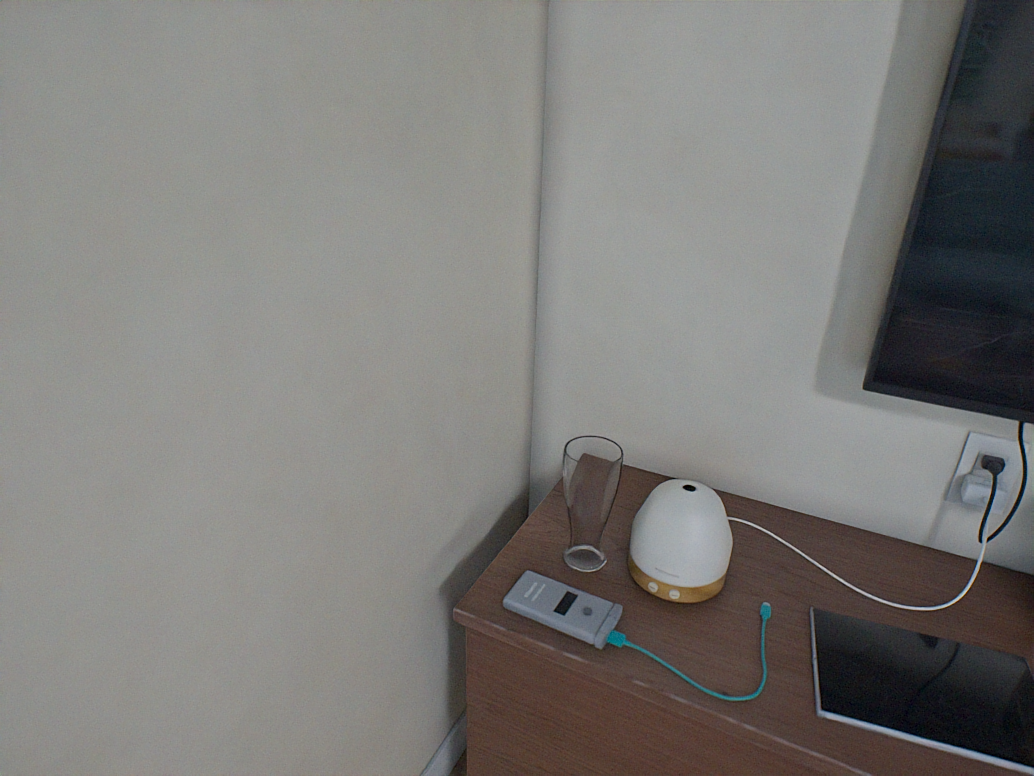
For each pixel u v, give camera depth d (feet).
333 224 2.204
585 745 2.876
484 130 2.920
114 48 1.471
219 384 1.926
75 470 1.597
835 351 3.205
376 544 2.856
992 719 2.418
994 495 2.912
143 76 1.541
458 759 4.182
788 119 2.933
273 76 1.864
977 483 3.039
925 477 3.237
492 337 3.418
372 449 2.679
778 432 3.480
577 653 2.669
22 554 1.527
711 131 3.088
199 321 1.819
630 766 2.799
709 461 3.718
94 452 1.630
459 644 3.884
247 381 2.017
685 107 3.100
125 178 1.554
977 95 2.321
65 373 1.527
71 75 1.405
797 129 2.932
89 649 1.733
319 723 2.760
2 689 1.553
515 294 3.552
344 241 2.269
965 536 3.256
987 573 3.172
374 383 2.596
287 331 2.121
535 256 3.675
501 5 2.828
